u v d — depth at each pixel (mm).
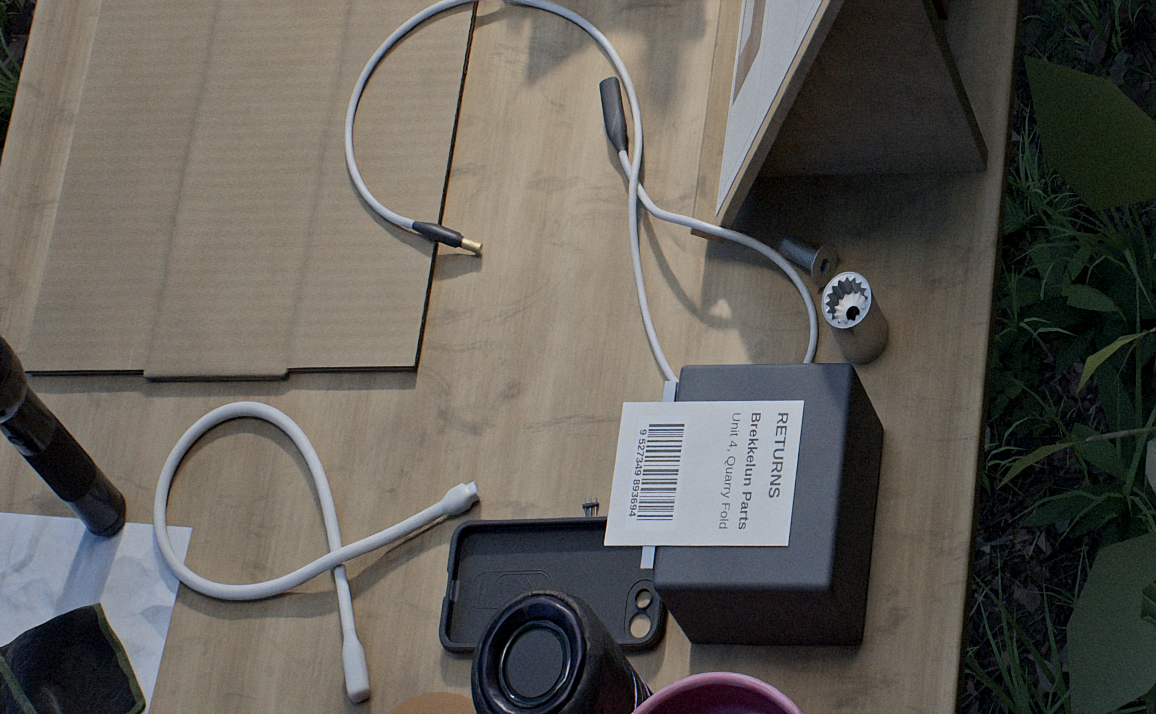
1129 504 2579
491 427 1936
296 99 2060
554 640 1692
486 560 1898
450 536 1913
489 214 1998
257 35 2088
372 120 2039
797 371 1813
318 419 1968
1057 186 2795
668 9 2027
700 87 1998
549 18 2047
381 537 1911
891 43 1818
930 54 1823
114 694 1921
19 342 2046
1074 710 823
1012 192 2804
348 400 1969
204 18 2105
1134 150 818
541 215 1988
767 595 1771
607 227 1973
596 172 1991
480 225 1996
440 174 2010
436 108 2031
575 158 1999
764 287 1929
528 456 1922
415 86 2042
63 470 1906
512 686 1687
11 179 2100
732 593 1774
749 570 1771
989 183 1920
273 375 1982
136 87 2095
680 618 1813
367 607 1908
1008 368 2732
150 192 2059
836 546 1769
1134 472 2619
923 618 1817
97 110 2096
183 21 2108
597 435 1916
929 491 1848
